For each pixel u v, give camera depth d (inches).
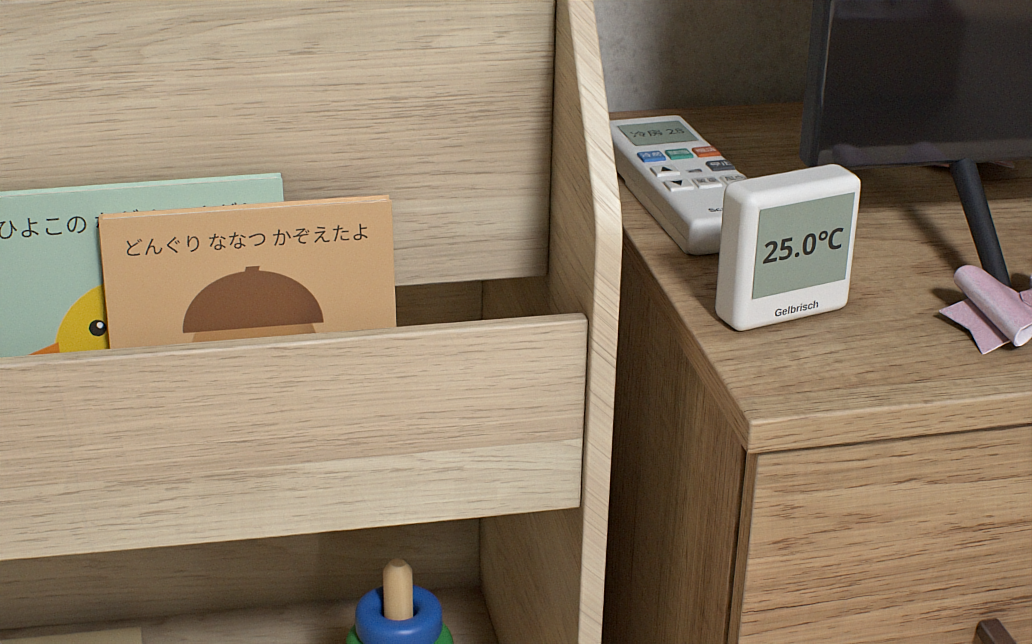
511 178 36.51
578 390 34.96
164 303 34.61
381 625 40.83
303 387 33.63
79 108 33.84
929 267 36.31
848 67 34.57
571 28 33.93
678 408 35.60
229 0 33.49
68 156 34.25
